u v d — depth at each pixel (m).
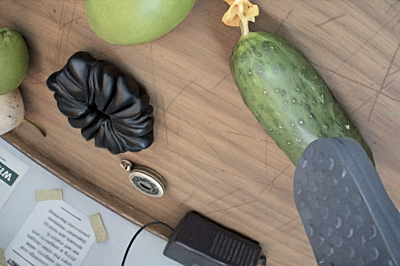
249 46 0.165
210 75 0.228
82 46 0.254
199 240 0.363
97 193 0.450
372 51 0.166
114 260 0.417
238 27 0.192
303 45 0.183
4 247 0.364
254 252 0.374
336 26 0.165
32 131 0.417
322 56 0.183
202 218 0.381
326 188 0.073
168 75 0.243
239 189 0.318
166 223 0.452
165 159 0.329
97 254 0.413
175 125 0.283
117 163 0.376
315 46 0.180
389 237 0.052
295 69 0.163
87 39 0.246
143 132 0.266
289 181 0.280
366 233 0.056
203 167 0.313
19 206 0.407
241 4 0.166
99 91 0.241
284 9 0.171
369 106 0.193
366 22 0.155
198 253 0.354
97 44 0.246
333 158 0.071
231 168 0.298
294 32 0.179
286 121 0.170
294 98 0.165
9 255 0.360
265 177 0.288
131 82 0.243
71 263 0.390
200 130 0.275
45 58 0.285
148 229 0.449
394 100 0.181
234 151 0.278
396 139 0.201
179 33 0.211
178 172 0.337
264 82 0.162
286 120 0.170
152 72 0.247
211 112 0.255
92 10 0.144
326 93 0.175
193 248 0.355
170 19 0.151
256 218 0.347
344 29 0.164
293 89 0.164
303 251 0.368
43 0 0.231
